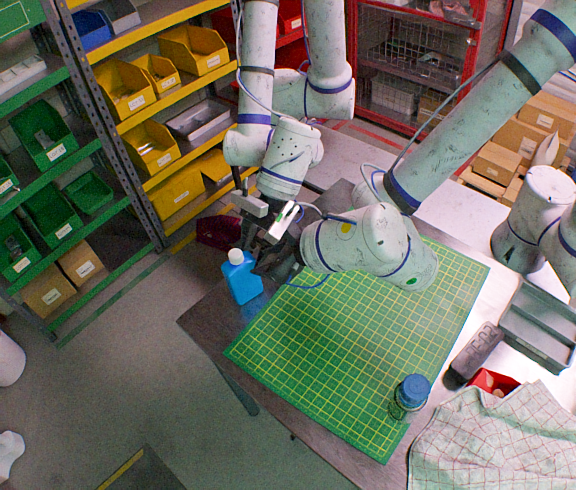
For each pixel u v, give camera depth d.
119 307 2.076
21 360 1.840
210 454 1.542
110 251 2.194
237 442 1.571
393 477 0.684
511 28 2.151
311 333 0.910
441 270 0.987
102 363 1.857
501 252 1.072
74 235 1.773
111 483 1.450
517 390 0.708
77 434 1.610
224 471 1.491
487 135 0.617
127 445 1.576
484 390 0.759
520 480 0.586
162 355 1.870
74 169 2.035
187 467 1.507
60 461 1.518
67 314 1.958
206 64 1.880
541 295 0.884
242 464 1.507
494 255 1.106
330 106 1.315
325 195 1.208
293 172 0.810
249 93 0.828
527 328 0.850
